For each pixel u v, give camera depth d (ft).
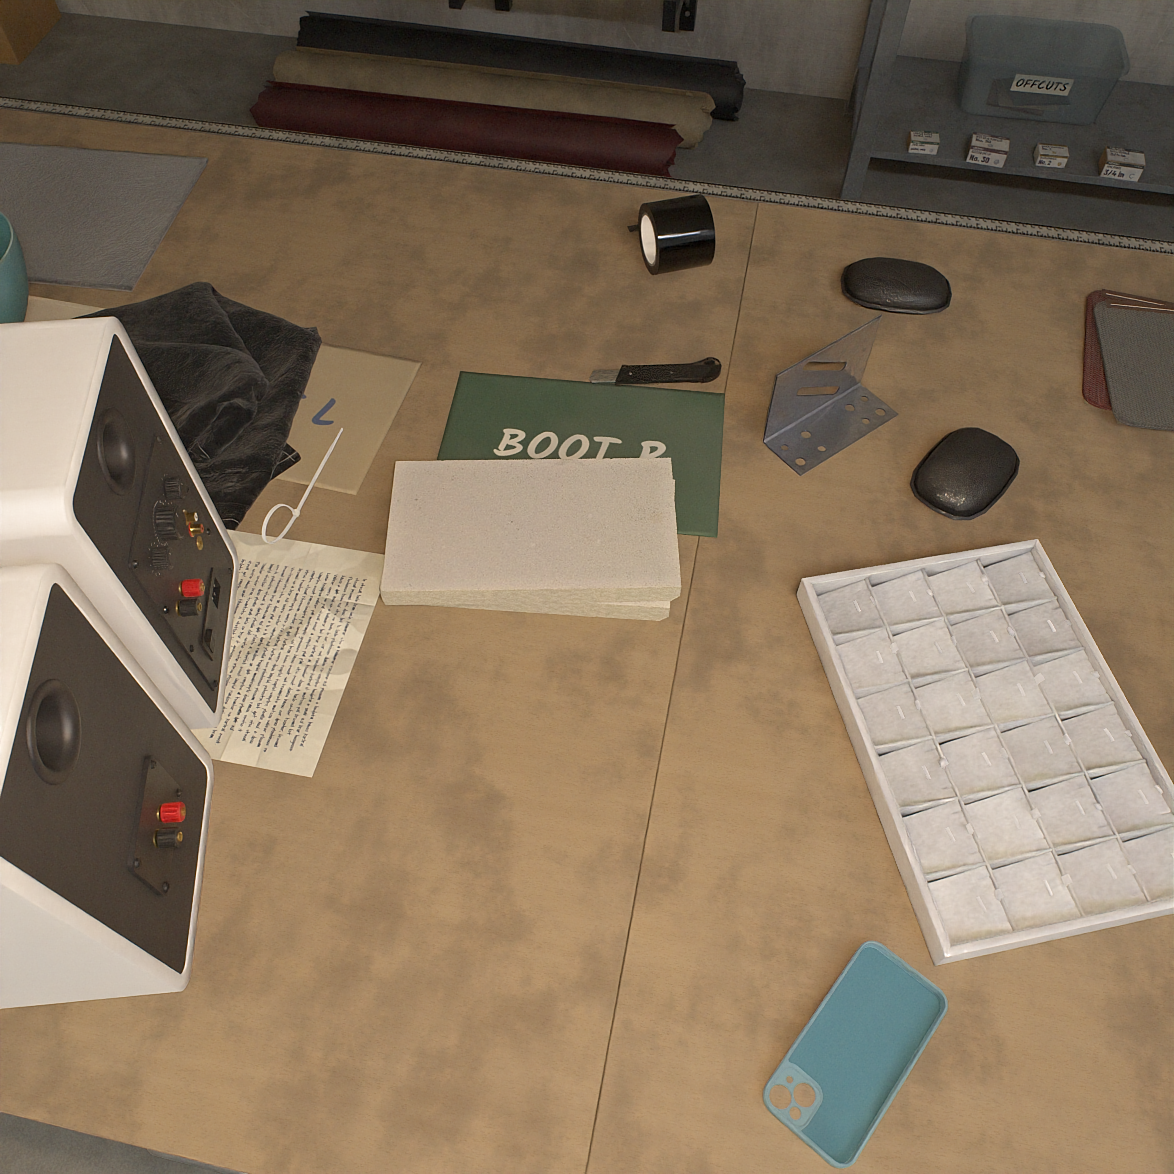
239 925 2.565
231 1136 2.297
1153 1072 2.377
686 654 3.017
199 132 4.537
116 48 10.254
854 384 3.622
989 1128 2.311
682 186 4.312
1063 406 3.597
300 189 4.302
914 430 3.529
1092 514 3.322
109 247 4.056
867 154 8.167
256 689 2.945
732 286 3.956
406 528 3.074
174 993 2.471
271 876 2.636
